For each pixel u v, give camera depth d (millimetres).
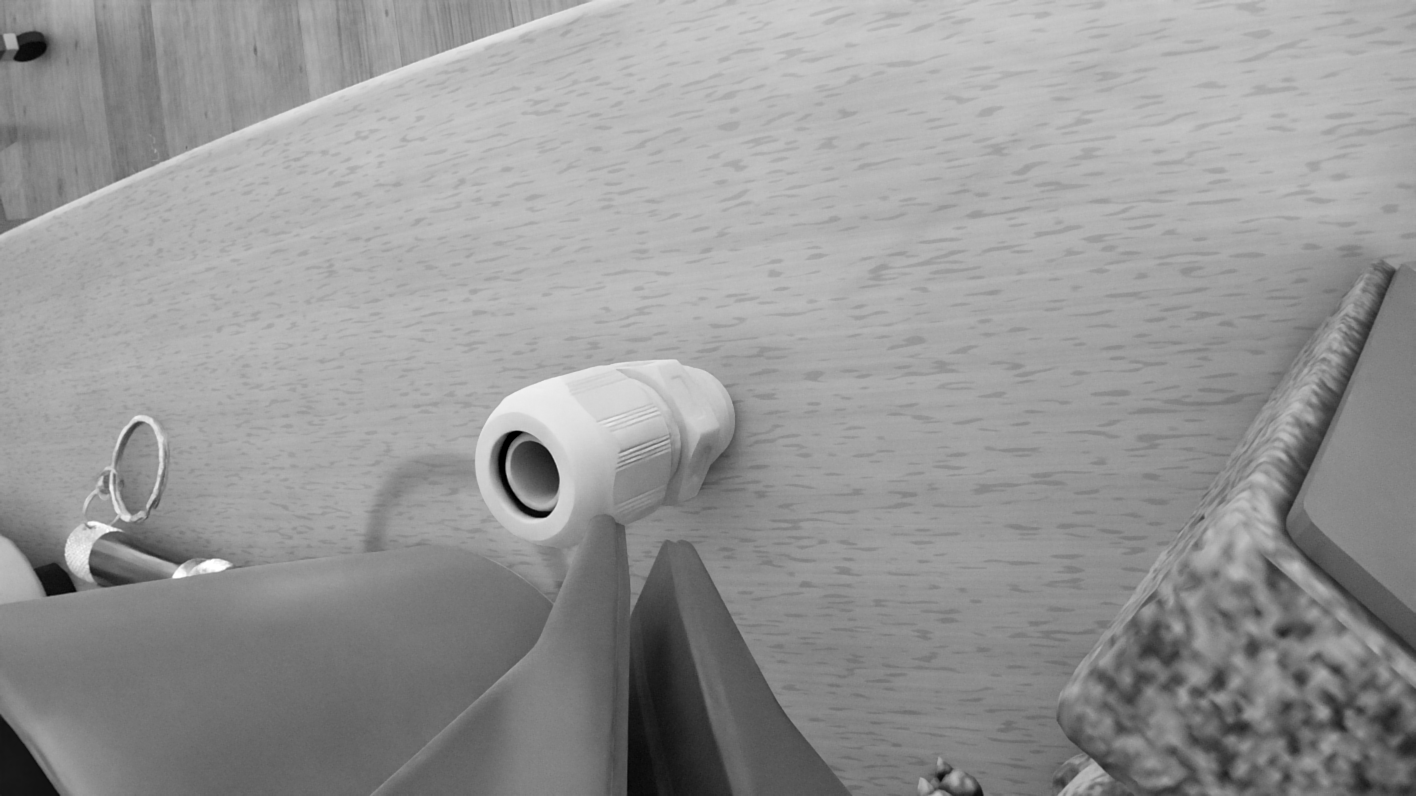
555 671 81
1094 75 135
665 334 177
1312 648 53
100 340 272
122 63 1764
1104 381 142
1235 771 57
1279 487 59
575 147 179
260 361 234
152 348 258
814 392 165
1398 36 115
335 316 218
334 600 168
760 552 175
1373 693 51
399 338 209
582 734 75
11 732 174
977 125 145
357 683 153
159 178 244
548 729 74
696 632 97
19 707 118
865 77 152
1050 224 142
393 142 201
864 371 160
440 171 196
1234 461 81
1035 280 145
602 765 73
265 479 241
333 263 215
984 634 158
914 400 157
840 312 160
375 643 162
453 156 194
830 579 170
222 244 235
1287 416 69
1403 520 60
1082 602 149
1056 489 148
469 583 190
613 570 100
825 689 174
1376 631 52
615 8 170
